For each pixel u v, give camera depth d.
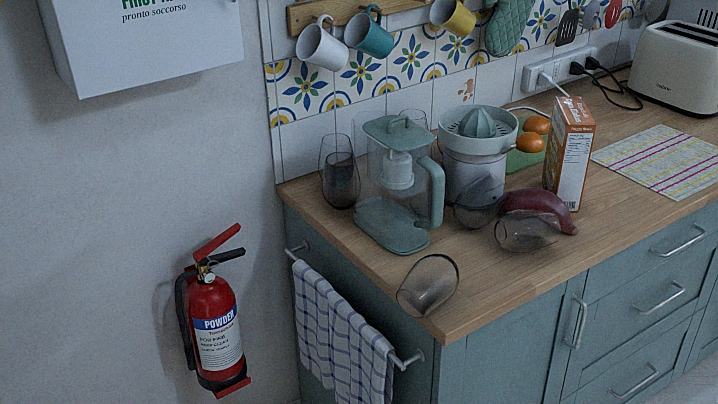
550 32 1.899
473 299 1.239
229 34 1.204
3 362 1.400
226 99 1.416
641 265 1.540
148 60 1.141
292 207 1.548
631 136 1.757
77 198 1.327
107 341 1.524
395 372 1.401
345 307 1.381
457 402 1.337
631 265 1.510
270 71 1.433
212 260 1.459
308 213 1.485
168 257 1.514
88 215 1.357
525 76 1.905
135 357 1.590
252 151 1.514
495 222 1.445
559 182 1.428
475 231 1.418
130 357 1.582
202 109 1.394
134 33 1.107
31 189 1.268
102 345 1.521
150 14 1.108
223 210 1.542
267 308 1.768
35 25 1.146
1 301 1.336
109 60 1.104
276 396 1.953
